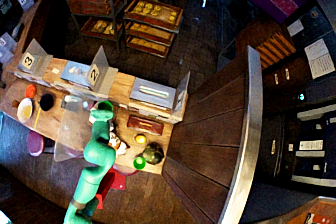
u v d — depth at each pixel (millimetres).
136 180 1733
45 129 789
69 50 1739
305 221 676
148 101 725
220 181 311
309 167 736
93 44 1846
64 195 1447
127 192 1686
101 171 358
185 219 1785
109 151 370
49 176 1431
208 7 2590
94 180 338
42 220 882
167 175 788
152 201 1732
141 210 1677
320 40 522
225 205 251
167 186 1810
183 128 763
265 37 1001
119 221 1577
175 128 942
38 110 787
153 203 1730
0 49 1223
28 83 776
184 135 710
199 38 2307
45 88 822
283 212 296
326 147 541
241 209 244
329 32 364
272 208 360
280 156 1048
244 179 254
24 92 758
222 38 2460
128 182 1705
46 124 796
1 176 904
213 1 2713
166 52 1693
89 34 1503
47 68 668
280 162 1029
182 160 628
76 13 1073
